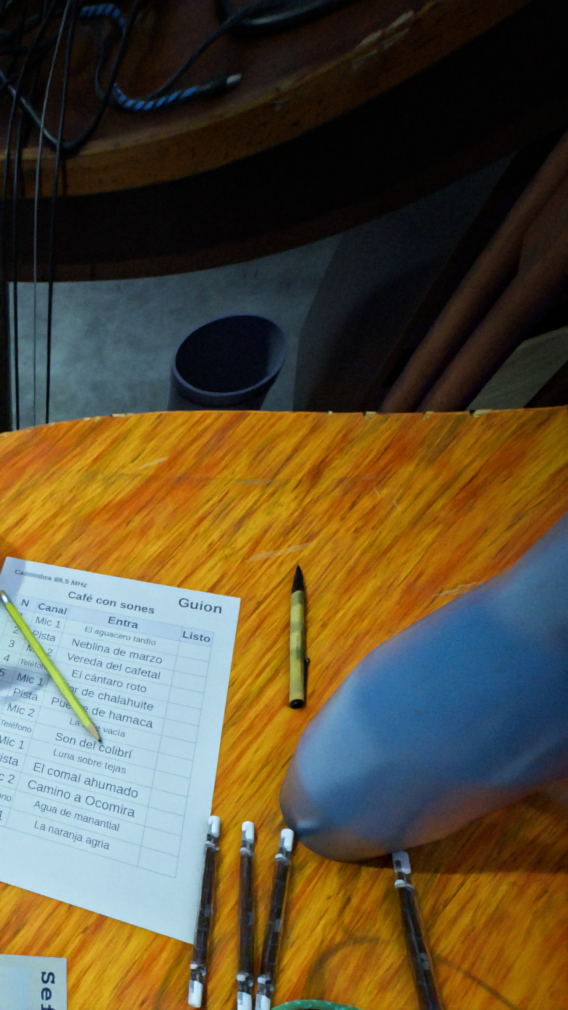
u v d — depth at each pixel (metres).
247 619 0.454
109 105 0.794
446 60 0.783
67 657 0.451
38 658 0.450
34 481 0.548
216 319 1.421
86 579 0.486
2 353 1.556
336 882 0.357
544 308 0.721
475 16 0.734
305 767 0.329
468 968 0.333
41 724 0.424
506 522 0.469
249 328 1.422
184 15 0.819
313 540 0.485
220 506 0.513
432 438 0.517
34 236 0.872
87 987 0.339
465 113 0.802
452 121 0.804
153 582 0.480
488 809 0.280
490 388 1.119
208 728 0.412
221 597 0.465
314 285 1.935
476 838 0.365
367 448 0.524
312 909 0.351
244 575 0.475
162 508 0.518
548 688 0.232
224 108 0.754
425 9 0.729
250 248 0.851
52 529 0.517
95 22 0.839
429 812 0.283
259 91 0.750
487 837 0.365
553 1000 0.328
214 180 0.818
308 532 0.489
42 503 0.534
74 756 0.410
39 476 0.551
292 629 0.438
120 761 0.405
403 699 0.261
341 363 1.117
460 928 0.342
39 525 0.521
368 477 0.509
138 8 0.779
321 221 0.836
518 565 0.231
